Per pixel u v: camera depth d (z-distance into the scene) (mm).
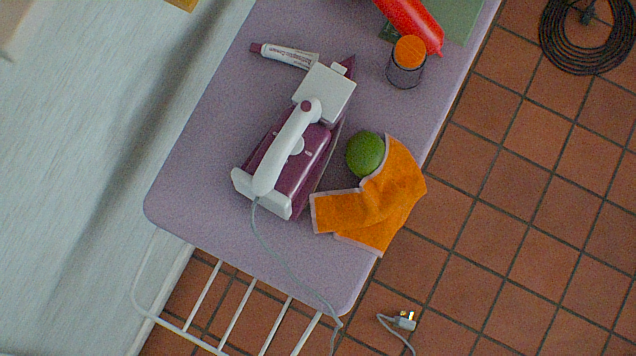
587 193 2265
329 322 2186
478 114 2316
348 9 1437
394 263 2221
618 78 2341
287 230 1349
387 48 1420
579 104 2323
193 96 1639
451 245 2232
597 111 2319
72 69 1073
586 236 2237
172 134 1624
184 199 1361
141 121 1420
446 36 1425
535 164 2283
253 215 1292
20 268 1207
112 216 1506
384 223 1349
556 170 2279
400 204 1337
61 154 1165
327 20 1432
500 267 2218
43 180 1146
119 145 1372
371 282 2210
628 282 2208
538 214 2251
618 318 2186
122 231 1605
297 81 1407
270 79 1407
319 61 1415
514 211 2253
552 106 2321
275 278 1332
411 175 1361
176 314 2189
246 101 1399
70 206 1288
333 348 2170
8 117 968
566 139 2300
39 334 1414
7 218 1089
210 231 1349
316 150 1313
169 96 1500
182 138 1384
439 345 2172
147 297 2045
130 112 1350
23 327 1326
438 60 1416
